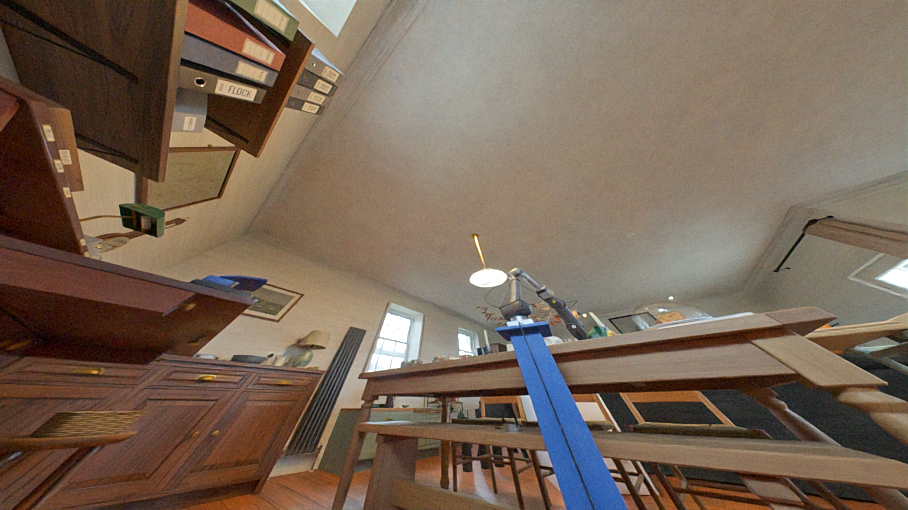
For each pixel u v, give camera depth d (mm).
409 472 884
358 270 3386
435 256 3074
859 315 2668
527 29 1222
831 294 2768
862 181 2060
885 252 1910
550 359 500
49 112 371
